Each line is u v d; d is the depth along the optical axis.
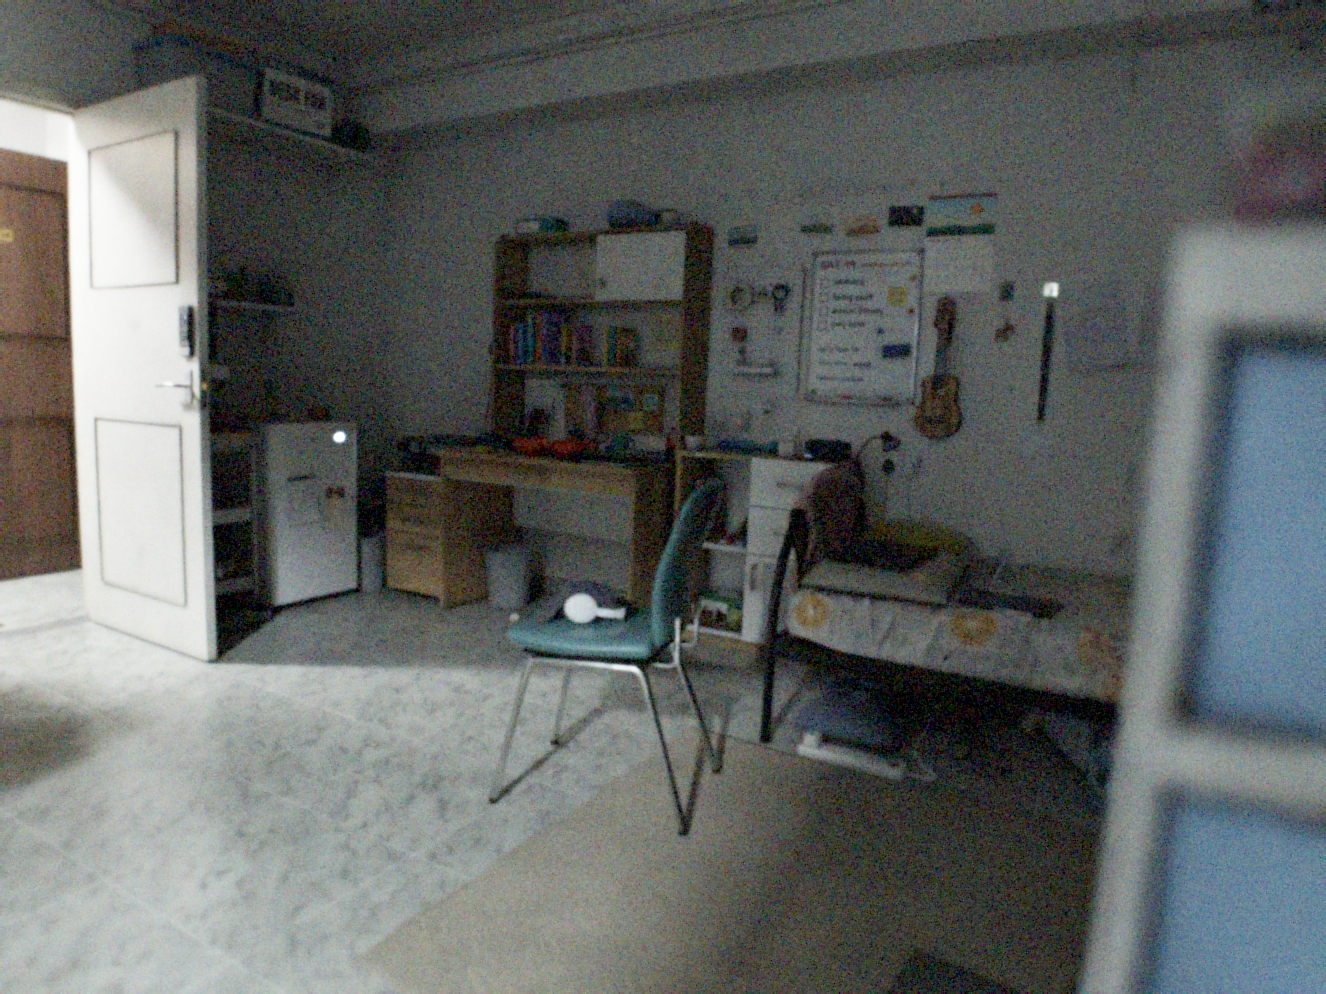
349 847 1.889
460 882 1.779
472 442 3.992
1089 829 2.094
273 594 3.646
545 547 4.267
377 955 1.521
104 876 1.716
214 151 3.698
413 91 4.090
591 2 3.423
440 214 4.416
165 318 2.964
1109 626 2.198
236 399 3.925
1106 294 2.930
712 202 3.646
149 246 2.979
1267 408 0.372
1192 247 0.371
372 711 2.672
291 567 3.713
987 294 3.129
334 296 4.346
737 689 3.015
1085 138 2.916
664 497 3.505
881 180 3.282
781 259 3.515
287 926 1.600
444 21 3.698
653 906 1.718
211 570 3.006
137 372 3.085
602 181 3.909
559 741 2.515
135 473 3.151
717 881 1.817
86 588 3.508
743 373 3.624
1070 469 3.043
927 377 3.196
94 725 2.448
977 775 2.387
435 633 3.521
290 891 1.712
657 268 3.514
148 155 2.938
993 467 3.175
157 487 3.083
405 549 4.050
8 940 1.495
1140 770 0.401
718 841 1.981
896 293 3.285
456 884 1.771
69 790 2.060
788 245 3.495
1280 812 0.677
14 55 2.977
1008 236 3.074
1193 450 0.379
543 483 3.513
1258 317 0.359
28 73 3.025
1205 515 0.413
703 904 1.732
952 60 3.015
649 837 1.987
